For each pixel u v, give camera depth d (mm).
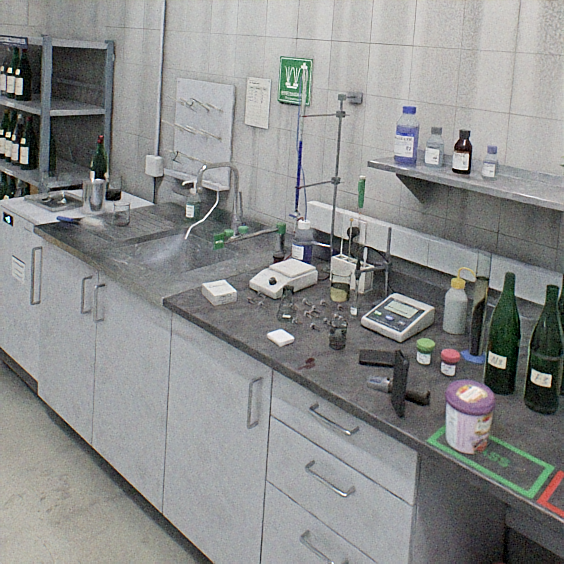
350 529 1525
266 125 2657
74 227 2608
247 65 2740
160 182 3205
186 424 1969
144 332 2120
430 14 2115
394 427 1382
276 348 1698
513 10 1918
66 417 2514
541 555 1893
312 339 1767
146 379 2117
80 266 2411
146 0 3257
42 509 2181
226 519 1845
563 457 1319
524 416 1461
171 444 2026
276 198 2634
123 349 2212
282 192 2610
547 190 1741
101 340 2315
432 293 2108
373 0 2274
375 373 1606
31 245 2799
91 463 2432
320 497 1590
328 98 2429
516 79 1916
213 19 2891
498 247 1966
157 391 2074
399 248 2155
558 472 1268
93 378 2361
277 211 2632
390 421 1401
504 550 1973
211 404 1882
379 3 2256
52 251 2568
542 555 1891
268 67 2651
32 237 2790
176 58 3091
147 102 3270
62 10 3880
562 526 1134
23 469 2371
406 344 1779
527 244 1903
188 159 3004
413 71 2165
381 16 2251
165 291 2023
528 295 1849
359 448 1501
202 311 1895
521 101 1906
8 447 2488
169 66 3132
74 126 3807
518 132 1915
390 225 2202
